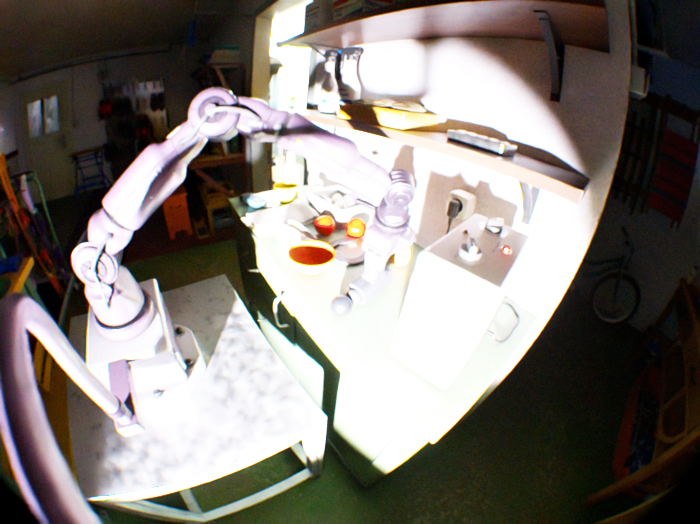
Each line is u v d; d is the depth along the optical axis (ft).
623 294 4.595
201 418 1.191
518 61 1.516
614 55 0.886
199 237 7.695
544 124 1.504
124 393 0.774
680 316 1.764
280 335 2.926
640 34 1.249
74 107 8.578
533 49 1.382
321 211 3.158
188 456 0.922
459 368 1.108
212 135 1.028
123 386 0.805
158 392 1.135
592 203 1.308
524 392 3.460
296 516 1.768
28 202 3.024
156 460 0.816
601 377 3.184
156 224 8.239
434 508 1.834
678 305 1.912
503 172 1.245
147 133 11.813
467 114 2.027
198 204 10.070
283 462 2.540
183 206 7.425
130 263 6.077
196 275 6.150
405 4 1.433
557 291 1.600
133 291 1.157
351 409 1.843
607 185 1.191
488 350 1.495
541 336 2.401
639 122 3.658
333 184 3.941
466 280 1.002
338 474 2.439
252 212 3.227
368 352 1.519
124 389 0.793
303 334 2.303
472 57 1.823
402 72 2.474
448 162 2.305
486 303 0.946
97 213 0.932
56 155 8.672
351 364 1.597
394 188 1.318
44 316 0.385
